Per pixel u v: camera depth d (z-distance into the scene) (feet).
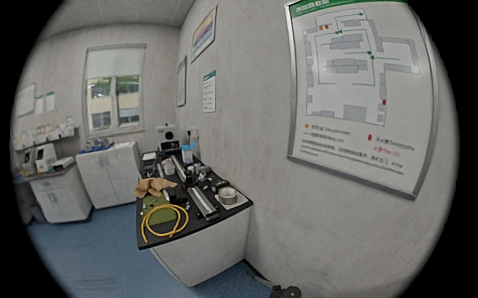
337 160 0.948
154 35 4.410
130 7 2.241
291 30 0.981
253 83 1.692
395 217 0.417
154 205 1.770
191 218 1.637
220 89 2.417
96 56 2.912
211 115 2.885
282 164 1.522
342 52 0.683
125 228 3.175
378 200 0.602
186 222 1.516
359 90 0.675
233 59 1.940
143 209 1.619
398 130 0.446
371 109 0.624
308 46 0.924
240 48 1.746
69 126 2.571
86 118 3.557
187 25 3.938
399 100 0.394
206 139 3.311
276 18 1.086
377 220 0.573
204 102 3.082
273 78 1.407
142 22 3.625
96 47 2.686
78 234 1.737
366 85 0.610
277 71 1.336
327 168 1.023
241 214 2.022
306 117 1.160
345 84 0.764
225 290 1.859
